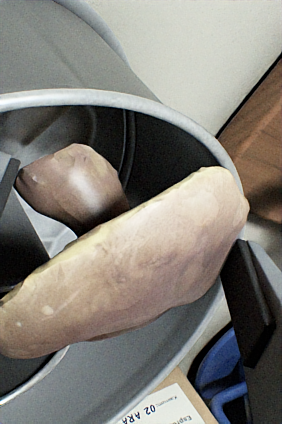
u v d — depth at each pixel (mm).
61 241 327
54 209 141
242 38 324
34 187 140
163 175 290
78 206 139
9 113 266
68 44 208
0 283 211
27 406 316
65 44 207
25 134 278
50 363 252
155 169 295
